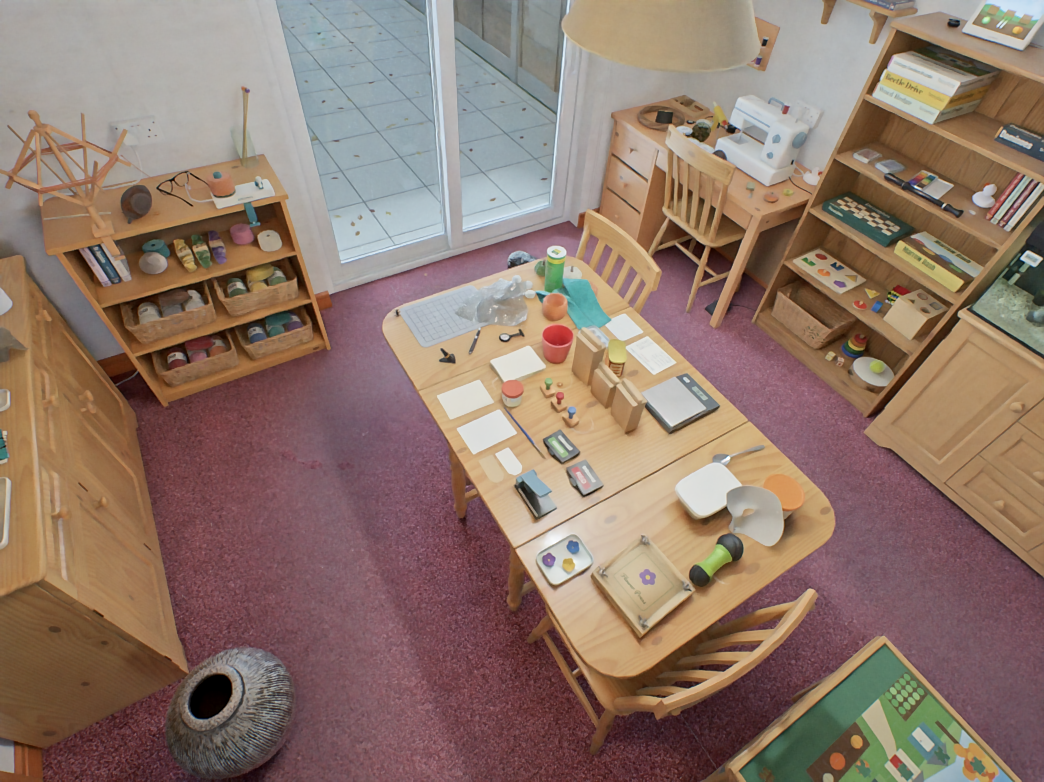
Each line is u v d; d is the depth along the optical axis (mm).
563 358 1854
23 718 1568
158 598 1891
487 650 1979
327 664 1922
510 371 1806
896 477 2549
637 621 1309
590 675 1533
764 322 3114
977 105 2151
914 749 1357
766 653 1167
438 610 2059
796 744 1352
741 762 1315
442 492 2375
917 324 2451
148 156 2169
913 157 2421
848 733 1371
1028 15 1861
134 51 1939
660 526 1505
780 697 1931
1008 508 2249
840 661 2019
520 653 1978
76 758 1715
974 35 1974
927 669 2017
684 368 1889
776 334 3073
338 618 2022
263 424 2550
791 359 3006
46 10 1762
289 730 1627
